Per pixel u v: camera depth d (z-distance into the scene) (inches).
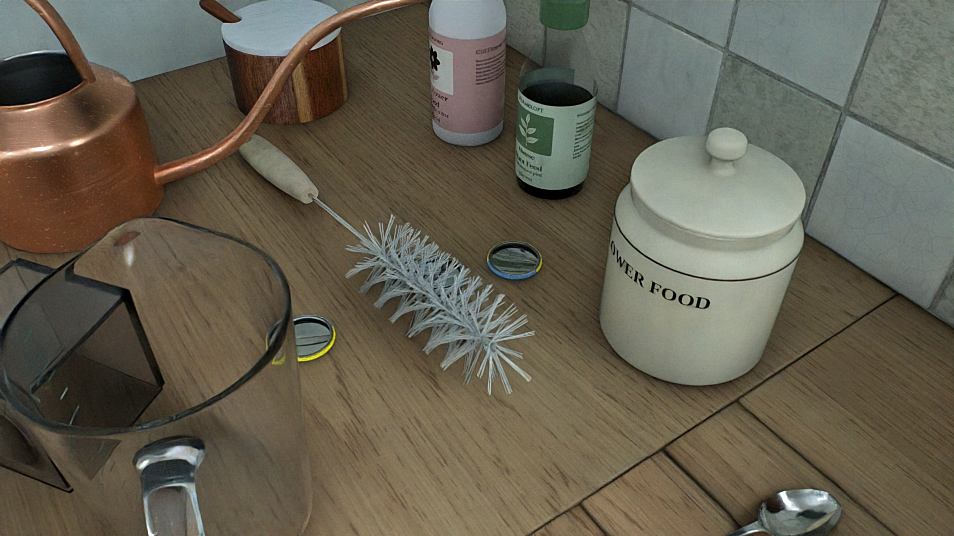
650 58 25.07
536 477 16.69
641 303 17.50
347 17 20.77
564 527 15.83
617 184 24.51
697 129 24.55
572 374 18.80
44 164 20.13
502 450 17.20
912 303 20.61
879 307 20.53
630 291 17.64
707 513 16.25
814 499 16.03
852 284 21.15
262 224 23.01
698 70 23.61
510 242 22.12
